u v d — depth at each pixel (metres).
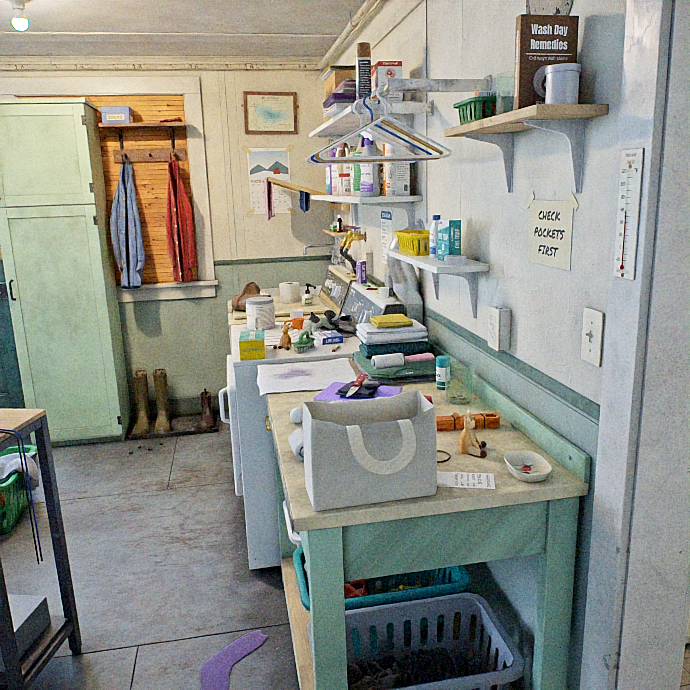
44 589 2.529
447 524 1.341
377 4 2.807
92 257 3.719
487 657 1.939
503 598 1.891
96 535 2.925
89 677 2.058
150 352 4.345
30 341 3.766
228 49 3.821
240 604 2.406
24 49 3.629
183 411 4.467
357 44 2.259
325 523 1.269
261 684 2.010
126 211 4.052
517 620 1.801
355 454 1.190
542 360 1.544
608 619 1.298
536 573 1.659
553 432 1.490
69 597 2.104
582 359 1.354
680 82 1.041
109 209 4.088
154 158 4.051
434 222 1.996
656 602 1.285
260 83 4.086
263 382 2.139
